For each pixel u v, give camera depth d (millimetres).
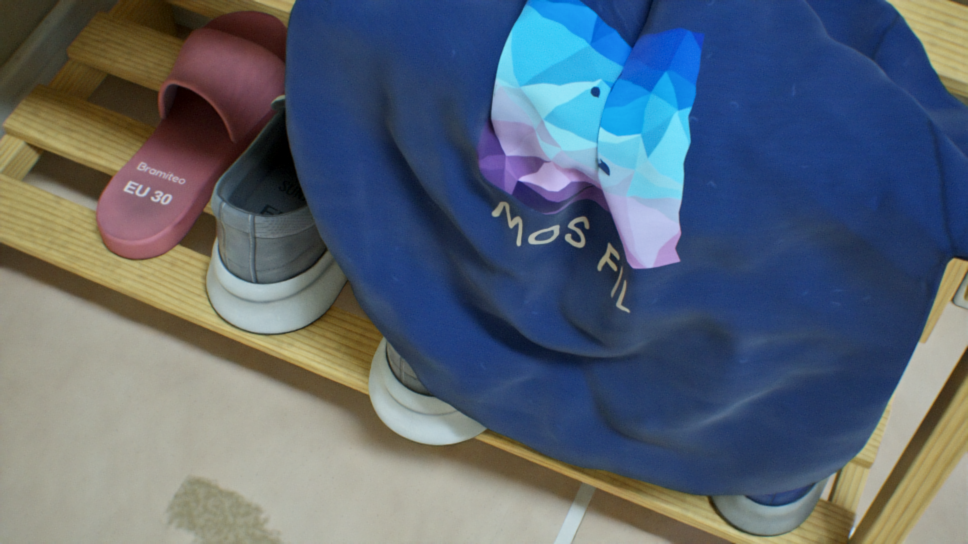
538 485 868
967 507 868
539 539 847
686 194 513
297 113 577
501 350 654
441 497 861
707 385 588
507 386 669
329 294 806
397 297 639
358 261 626
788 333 551
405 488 864
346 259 626
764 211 507
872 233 501
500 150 549
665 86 504
